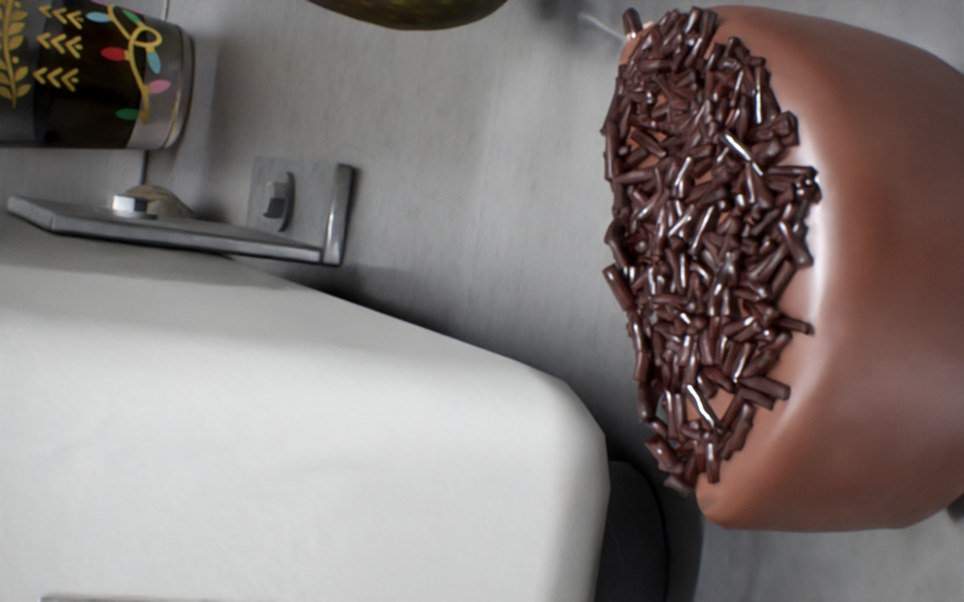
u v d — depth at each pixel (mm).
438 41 292
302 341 179
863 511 148
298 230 341
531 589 180
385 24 253
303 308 221
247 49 410
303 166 343
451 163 280
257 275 276
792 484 142
